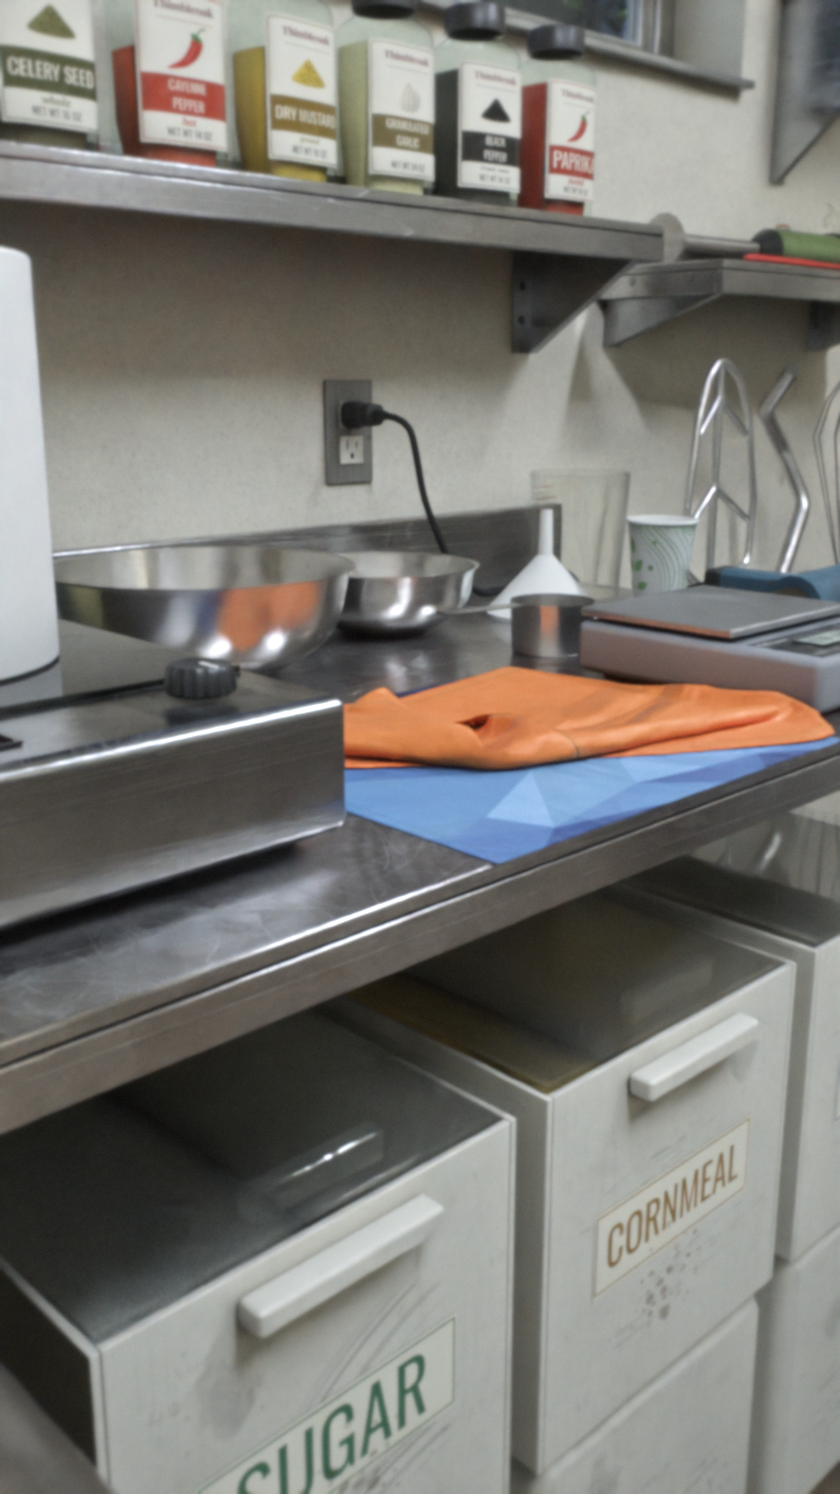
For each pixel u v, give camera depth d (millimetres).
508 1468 924
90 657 805
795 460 2185
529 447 1732
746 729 1004
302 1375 757
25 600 749
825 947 1112
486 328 1637
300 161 1239
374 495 1562
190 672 695
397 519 1555
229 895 689
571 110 1475
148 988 587
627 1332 1003
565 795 852
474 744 892
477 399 1649
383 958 686
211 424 1386
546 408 1741
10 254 714
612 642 1164
